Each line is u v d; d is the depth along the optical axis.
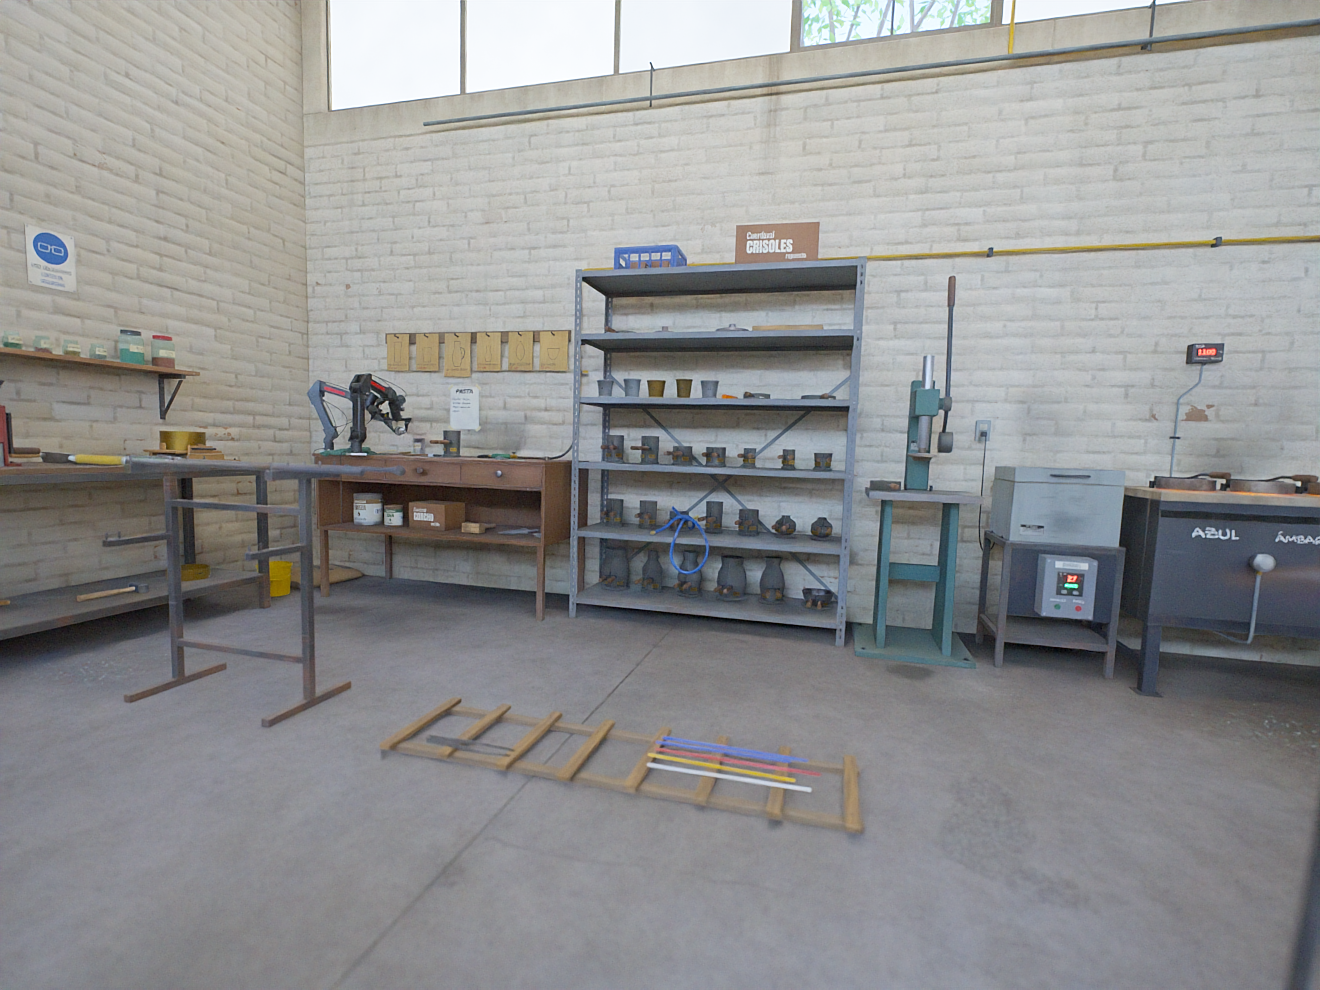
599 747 2.098
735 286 3.685
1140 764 2.095
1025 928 1.348
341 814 1.680
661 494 3.999
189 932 1.268
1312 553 2.532
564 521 3.766
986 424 3.432
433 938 1.272
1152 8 3.082
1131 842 1.664
